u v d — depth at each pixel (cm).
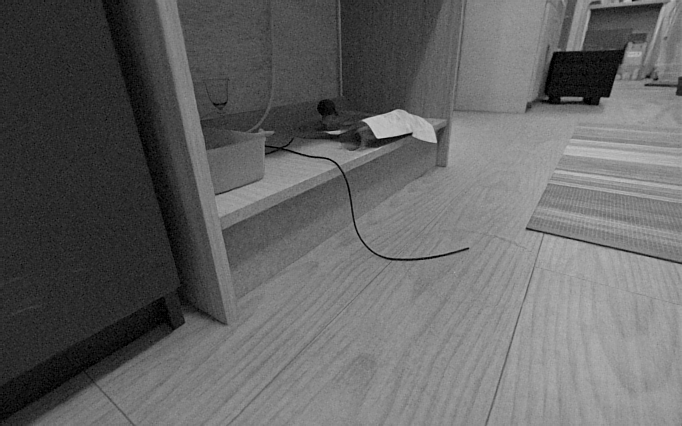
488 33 187.2
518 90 188.9
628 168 93.5
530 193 79.4
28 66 23.9
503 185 84.8
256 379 34.4
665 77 437.5
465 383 33.4
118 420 30.8
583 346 37.3
